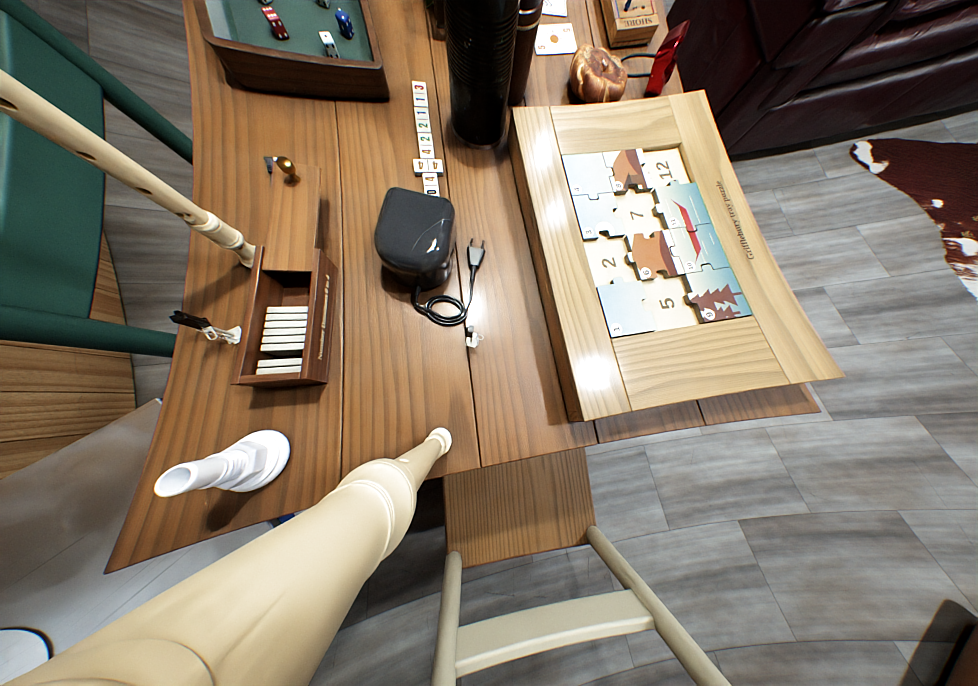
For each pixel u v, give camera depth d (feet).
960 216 5.107
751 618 3.214
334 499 0.203
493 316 1.148
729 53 4.237
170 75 4.050
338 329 1.048
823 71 4.042
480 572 2.944
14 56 1.164
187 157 1.536
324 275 1.004
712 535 3.373
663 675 2.967
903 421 4.085
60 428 2.574
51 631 1.188
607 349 1.003
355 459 0.937
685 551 3.284
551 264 1.072
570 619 1.267
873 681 3.252
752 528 3.460
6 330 0.963
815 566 3.450
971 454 4.050
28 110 0.645
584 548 3.138
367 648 2.700
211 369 0.961
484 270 1.203
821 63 3.903
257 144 1.215
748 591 3.276
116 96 1.347
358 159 1.270
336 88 1.297
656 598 1.328
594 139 1.285
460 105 1.235
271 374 0.853
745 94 4.061
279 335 0.929
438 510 3.041
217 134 1.199
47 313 1.019
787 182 5.124
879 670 3.284
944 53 4.466
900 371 4.292
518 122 1.252
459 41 1.053
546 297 1.120
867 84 4.493
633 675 2.928
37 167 1.104
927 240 4.966
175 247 3.466
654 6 1.689
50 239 1.072
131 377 3.016
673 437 3.634
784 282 1.183
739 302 1.134
